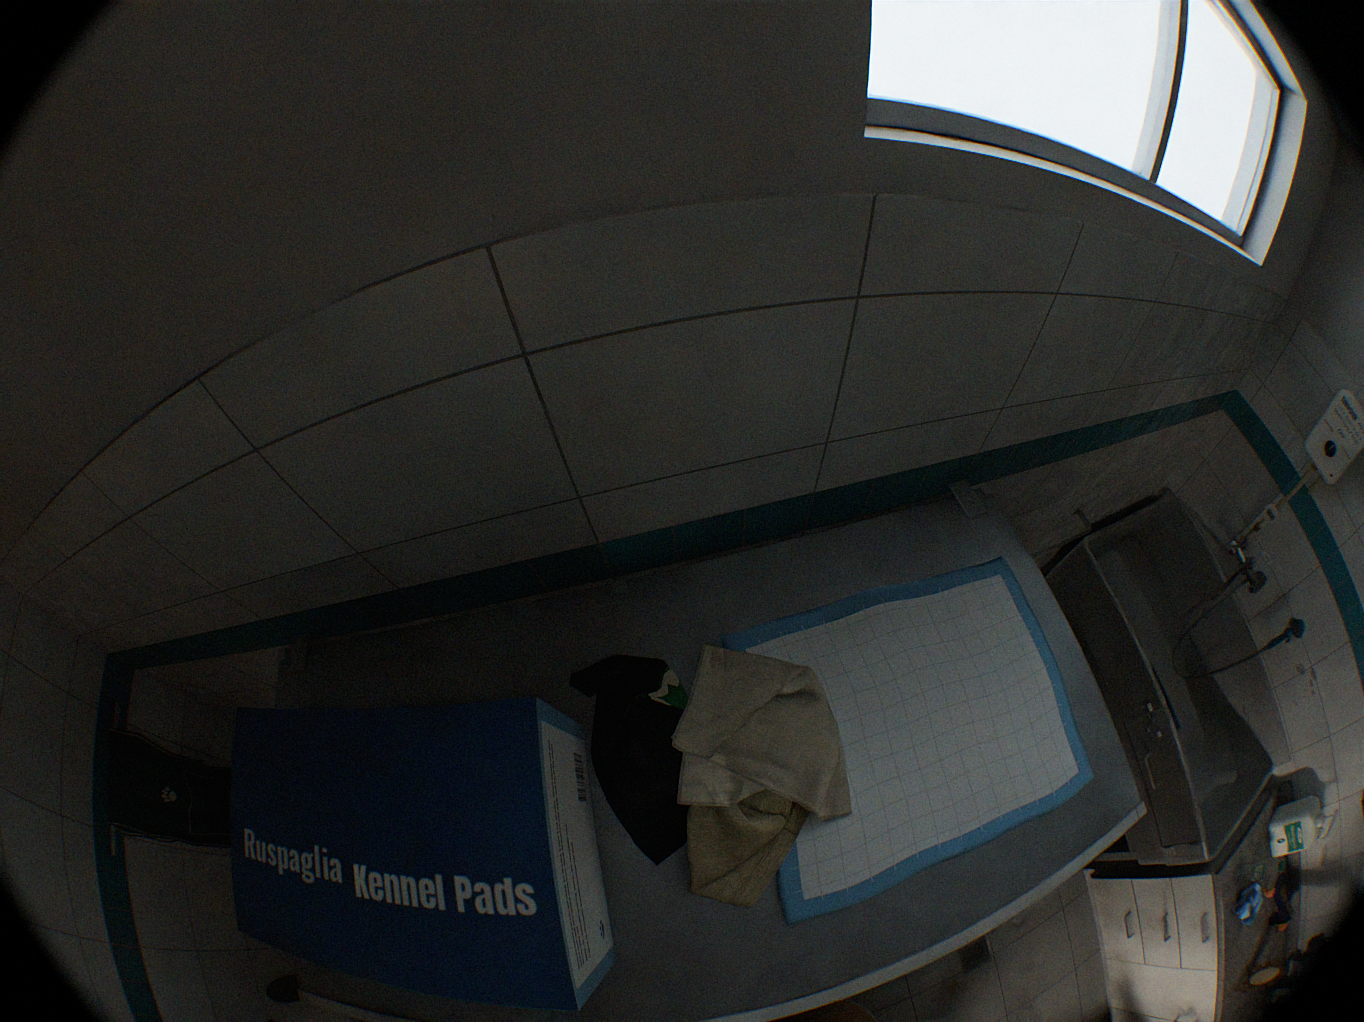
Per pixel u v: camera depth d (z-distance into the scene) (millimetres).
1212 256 357
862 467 607
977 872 381
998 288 392
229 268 208
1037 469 761
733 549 703
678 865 435
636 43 190
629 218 286
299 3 85
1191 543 1068
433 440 401
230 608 511
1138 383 601
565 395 403
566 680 574
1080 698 482
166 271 176
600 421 439
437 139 209
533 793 347
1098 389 587
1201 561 1023
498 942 265
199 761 681
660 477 528
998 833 402
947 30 226
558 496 511
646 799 475
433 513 480
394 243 256
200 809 588
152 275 169
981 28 217
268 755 350
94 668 439
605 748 503
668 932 387
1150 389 629
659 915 400
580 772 470
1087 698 479
